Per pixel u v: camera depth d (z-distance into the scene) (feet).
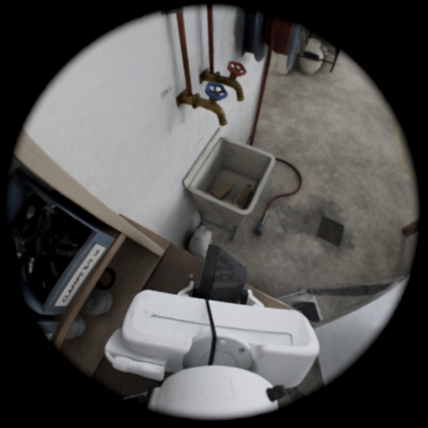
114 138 1.256
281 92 6.696
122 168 1.465
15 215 0.763
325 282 3.944
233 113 3.391
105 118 1.113
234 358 0.484
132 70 1.110
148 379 1.113
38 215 0.755
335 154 5.407
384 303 1.286
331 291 2.710
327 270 4.049
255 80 3.726
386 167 5.201
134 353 0.466
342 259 4.132
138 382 1.101
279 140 5.656
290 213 4.650
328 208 4.677
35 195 0.803
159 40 1.160
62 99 0.806
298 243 4.332
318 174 5.113
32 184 0.648
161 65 1.313
